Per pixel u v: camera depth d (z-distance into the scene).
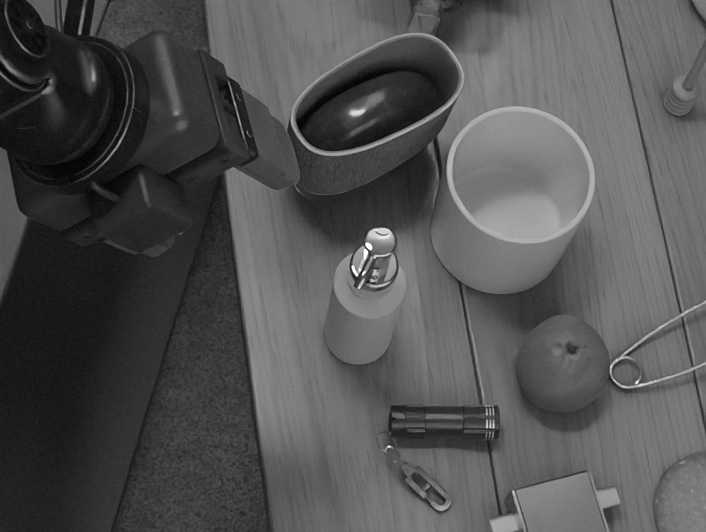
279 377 1.068
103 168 0.727
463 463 1.066
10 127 0.701
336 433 1.060
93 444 1.772
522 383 1.064
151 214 0.746
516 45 1.182
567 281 1.122
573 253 1.131
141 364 1.813
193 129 0.739
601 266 1.130
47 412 1.777
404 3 1.181
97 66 0.722
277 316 1.083
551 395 1.053
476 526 1.052
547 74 1.178
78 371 1.799
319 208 1.115
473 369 1.090
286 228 1.106
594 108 1.173
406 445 1.064
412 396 1.077
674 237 1.146
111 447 1.774
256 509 1.787
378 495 1.050
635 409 1.096
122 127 0.726
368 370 1.079
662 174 1.162
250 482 1.797
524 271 1.072
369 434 1.063
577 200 1.083
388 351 1.086
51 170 0.735
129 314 1.832
